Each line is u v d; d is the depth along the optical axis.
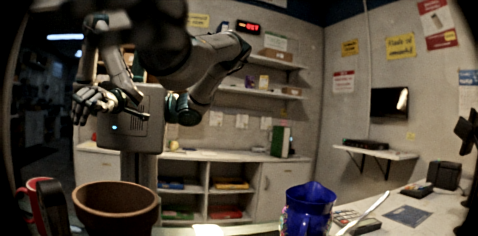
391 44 1.418
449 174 0.636
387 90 1.411
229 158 1.557
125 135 0.681
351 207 0.590
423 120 1.151
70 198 1.956
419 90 1.189
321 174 2.171
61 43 3.937
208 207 1.794
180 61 0.225
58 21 2.655
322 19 2.257
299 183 1.789
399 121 1.361
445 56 0.944
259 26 1.947
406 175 1.239
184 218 1.531
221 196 1.917
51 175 2.384
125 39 0.092
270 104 2.058
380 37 1.526
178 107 0.746
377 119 1.573
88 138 1.498
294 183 1.771
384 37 1.484
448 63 0.927
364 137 1.693
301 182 1.796
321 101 2.271
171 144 1.618
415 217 0.445
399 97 1.302
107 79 1.350
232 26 1.895
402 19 1.275
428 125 1.107
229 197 1.944
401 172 1.288
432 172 0.736
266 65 1.994
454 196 0.532
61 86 5.457
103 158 1.251
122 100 0.495
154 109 0.707
